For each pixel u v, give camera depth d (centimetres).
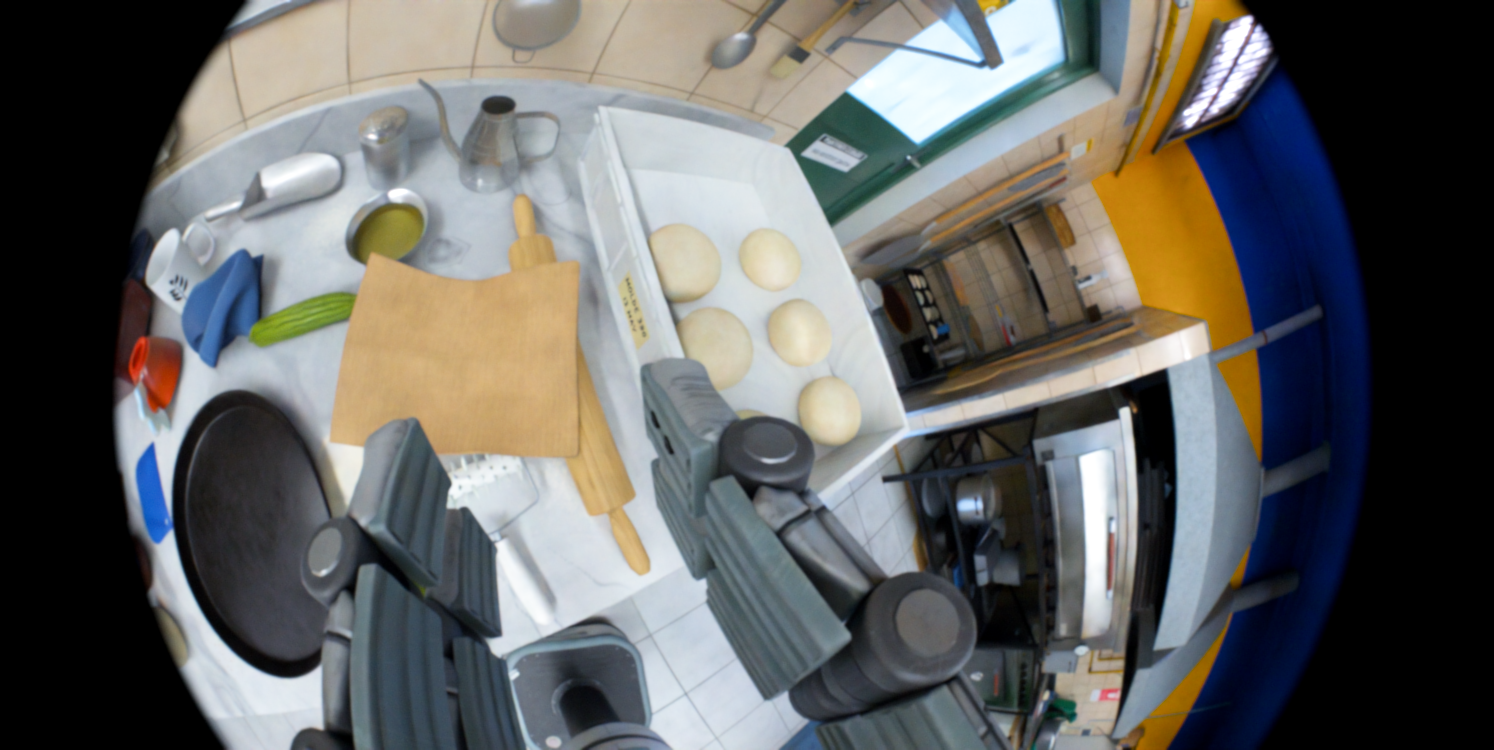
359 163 23.9
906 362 250.7
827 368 67.4
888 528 215.1
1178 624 62.0
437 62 22.5
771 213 68.8
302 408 18.4
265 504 12.4
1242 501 49.7
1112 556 104.8
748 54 43.1
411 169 29.7
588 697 70.9
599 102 43.2
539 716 66.6
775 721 130.0
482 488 30.9
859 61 51.4
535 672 72.2
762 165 63.9
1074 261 168.5
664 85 48.1
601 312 44.6
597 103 43.2
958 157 114.1
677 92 50.8
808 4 35.8
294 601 11.7
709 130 49.1
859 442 61.5
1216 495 57.4
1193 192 76.7
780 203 66.4
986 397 141.5
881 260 192.5
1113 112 61.9
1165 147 78.8
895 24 40.8
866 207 154.5
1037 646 143.7
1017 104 83.0
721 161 58.7
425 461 5.2
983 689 194.2
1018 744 169.8
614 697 82.4
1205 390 63.2
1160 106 46.7
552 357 33.5
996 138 98.7
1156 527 93.9
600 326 44.1
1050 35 45.9
